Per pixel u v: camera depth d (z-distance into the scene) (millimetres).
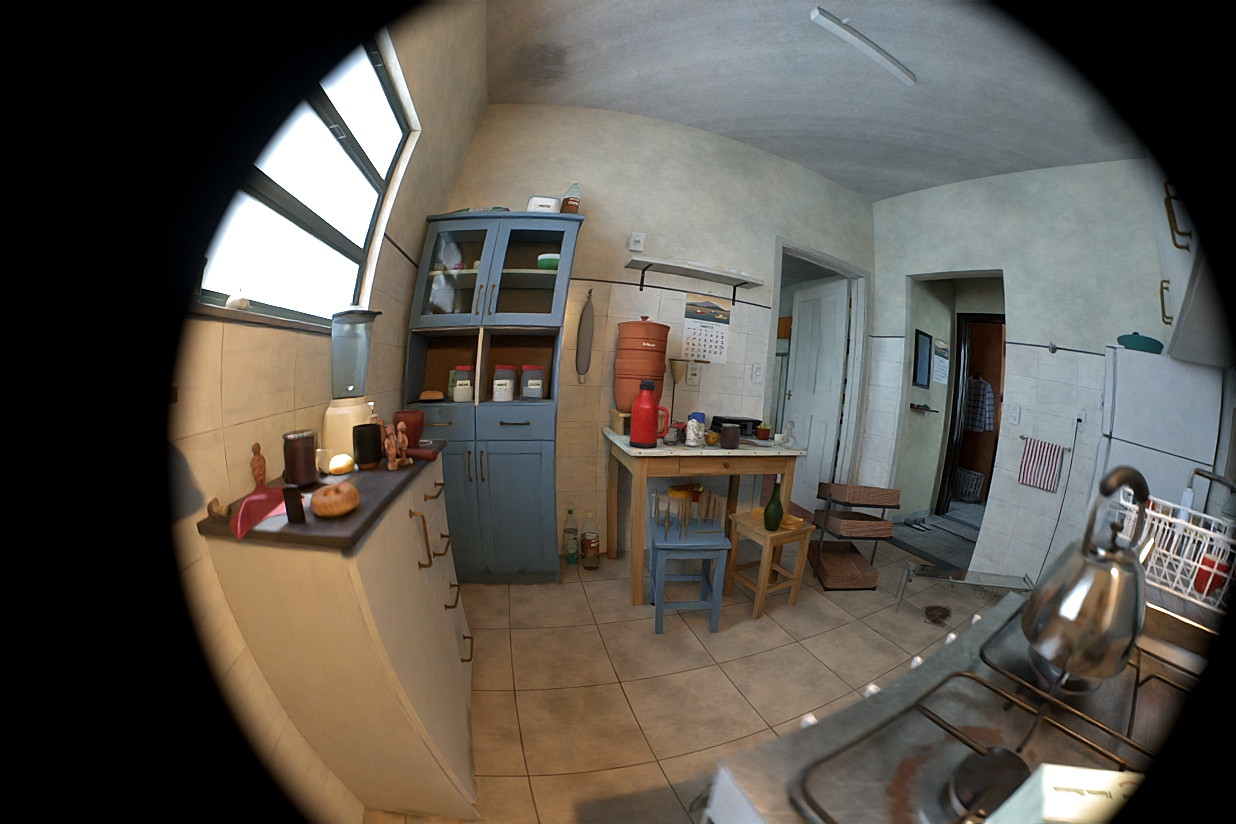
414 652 522
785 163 2251
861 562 2322
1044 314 1510
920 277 2468
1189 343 376
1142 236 689
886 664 1379
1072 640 193
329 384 674
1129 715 121
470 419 1511
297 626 290
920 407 3062
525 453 1662
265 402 366
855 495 1925
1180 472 547
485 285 1399
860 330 2890
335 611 333
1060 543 1481
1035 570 1627
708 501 1781
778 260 2401
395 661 415
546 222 1439
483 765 690
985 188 1627
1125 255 843
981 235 1802
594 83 1317
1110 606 171
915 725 226
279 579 272
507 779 673
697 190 2059
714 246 2205
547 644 1377
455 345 1696
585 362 2014
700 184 2055
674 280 2157
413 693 445
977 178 1653
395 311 1138
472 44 622
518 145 1495
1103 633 166
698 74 1292
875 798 160
